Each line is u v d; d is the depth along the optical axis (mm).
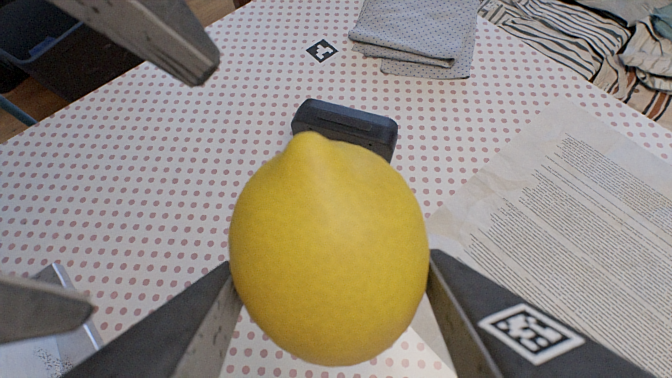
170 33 68
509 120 502
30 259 432
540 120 500
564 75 536
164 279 416
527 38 732
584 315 384
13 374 309
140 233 443
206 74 77
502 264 411
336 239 63
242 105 529
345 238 63
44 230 449
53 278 402
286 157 69
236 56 575
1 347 309
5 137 1635
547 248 418
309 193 66
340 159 70
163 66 76
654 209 436
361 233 64
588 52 709
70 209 461
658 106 641
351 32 568
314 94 535
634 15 736
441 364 367
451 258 90
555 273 405
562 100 515
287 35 593
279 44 584
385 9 591
